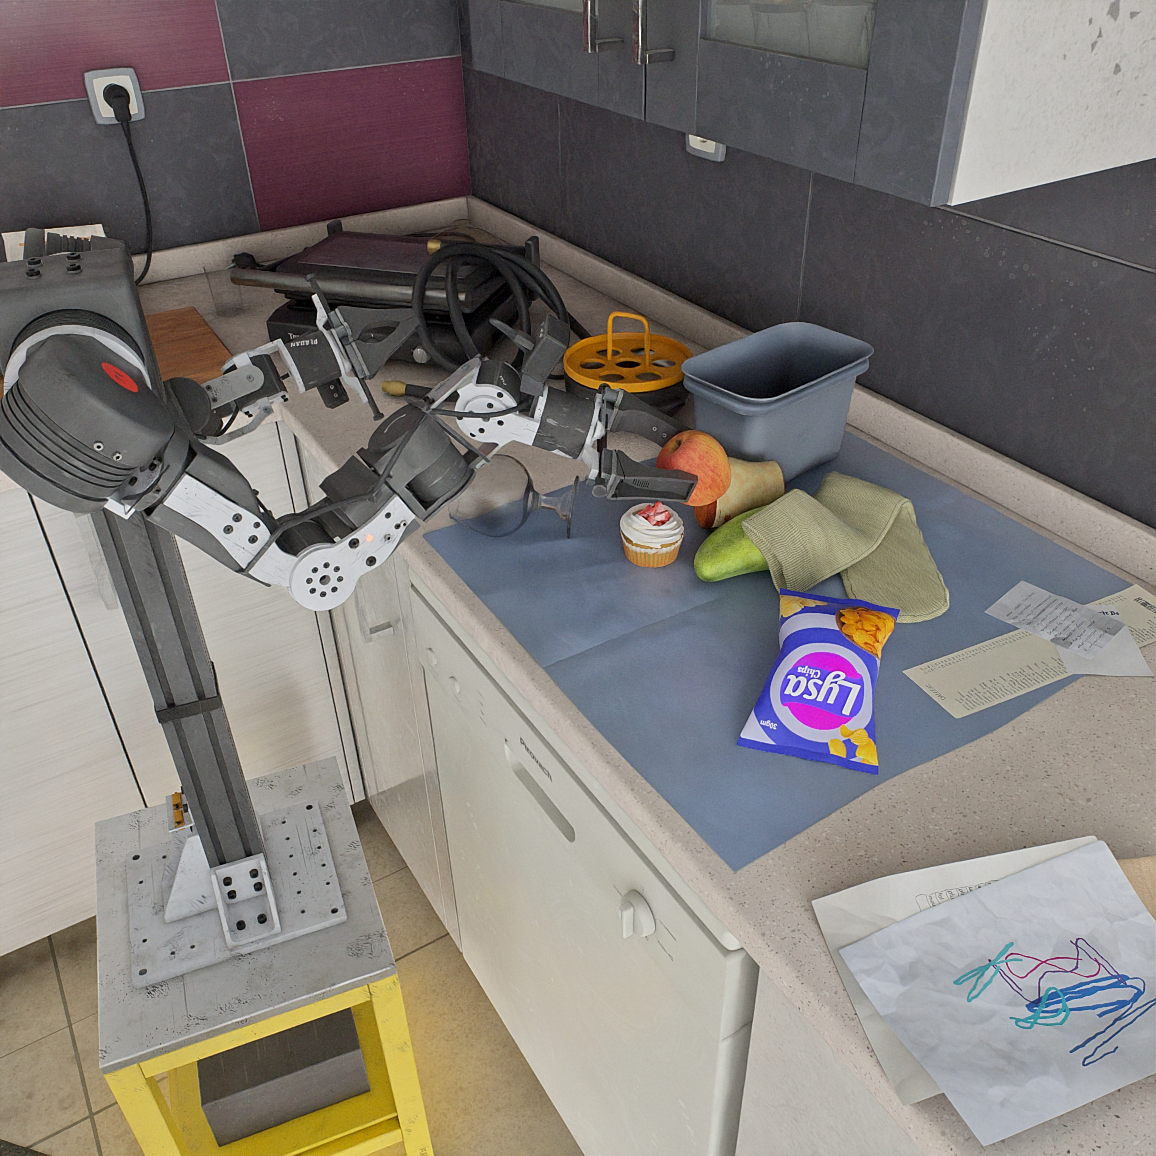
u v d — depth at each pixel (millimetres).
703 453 945
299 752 1776
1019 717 888
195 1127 1362
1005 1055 629
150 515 793
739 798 817
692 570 1075
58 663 1464
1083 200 993
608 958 1040
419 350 1462
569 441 934
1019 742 863
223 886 1220
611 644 977
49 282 814
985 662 946
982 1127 590
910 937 700
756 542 1026
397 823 1745
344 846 1328
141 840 1343
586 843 978
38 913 1651
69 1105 1546
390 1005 1219
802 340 1249
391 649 1407
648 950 929
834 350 1220
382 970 1181
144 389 778
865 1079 651
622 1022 1066
